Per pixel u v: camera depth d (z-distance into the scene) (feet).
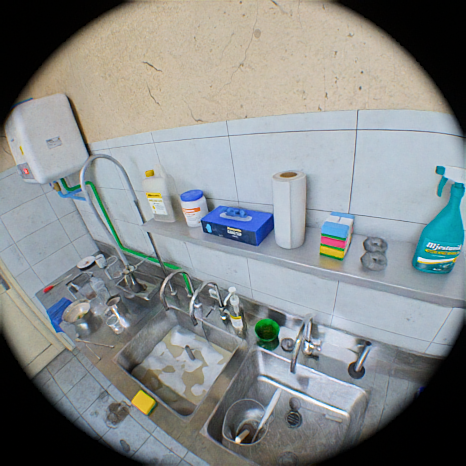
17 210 4.955
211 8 1.790
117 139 3.538
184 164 3.023
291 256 2.097
